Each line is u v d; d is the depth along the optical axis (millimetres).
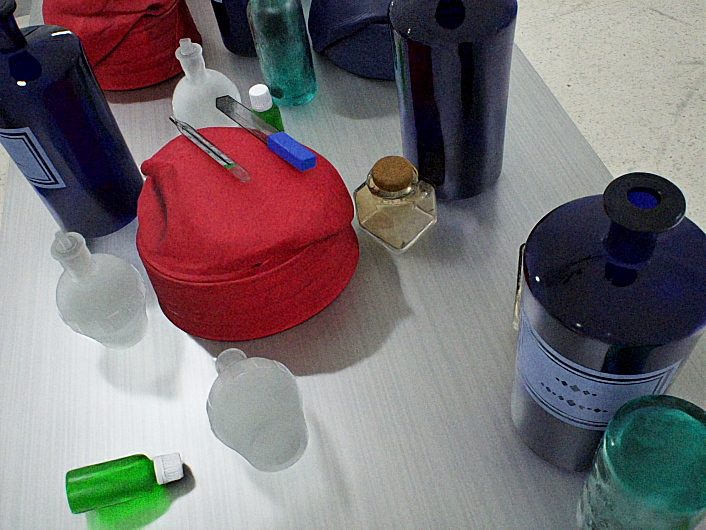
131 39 842
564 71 2236
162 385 600
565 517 489
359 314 623
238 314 593
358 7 778
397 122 786
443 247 661
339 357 597
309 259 584
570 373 402
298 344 610
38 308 673
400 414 556
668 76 2160
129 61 861
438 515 501
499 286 624
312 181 575
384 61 819
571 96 2153
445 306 617
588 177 697
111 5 811
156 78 886
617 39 2312
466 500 506
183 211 551
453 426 544
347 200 611
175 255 567
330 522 507
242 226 543
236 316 594
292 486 528
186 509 526
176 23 868
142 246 596
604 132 2032
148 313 652
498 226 670
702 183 1860
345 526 504
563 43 2332
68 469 559
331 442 547
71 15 825
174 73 894
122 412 587
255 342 617
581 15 2425
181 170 557
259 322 604
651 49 2256
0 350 645
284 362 600
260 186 556
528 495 502
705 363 552
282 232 548
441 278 638
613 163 1947
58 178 648
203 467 547
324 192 577
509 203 687
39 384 616
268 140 580
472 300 618
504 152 734
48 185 656
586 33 2353
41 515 537
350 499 516
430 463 527
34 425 589
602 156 1970
